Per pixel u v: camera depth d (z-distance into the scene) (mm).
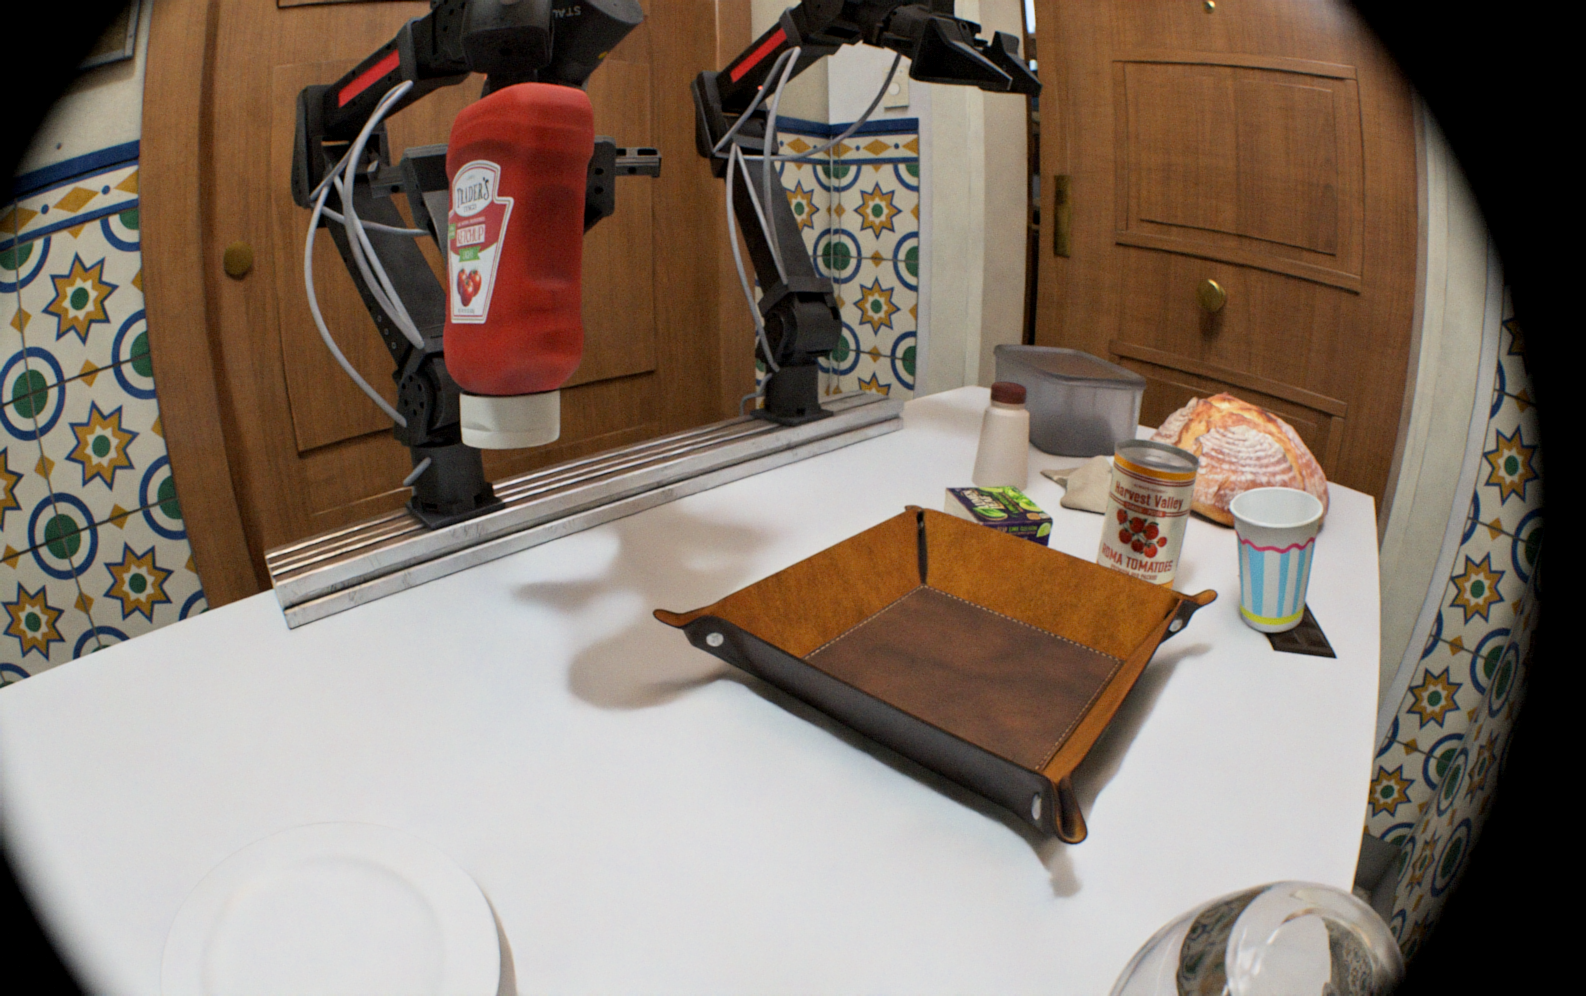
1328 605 468
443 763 353
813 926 263
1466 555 640
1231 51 851
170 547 759
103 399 639
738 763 362
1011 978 228
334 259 861
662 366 1329
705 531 638
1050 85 1200
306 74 722
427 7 802
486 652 457
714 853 304
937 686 412
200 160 669
